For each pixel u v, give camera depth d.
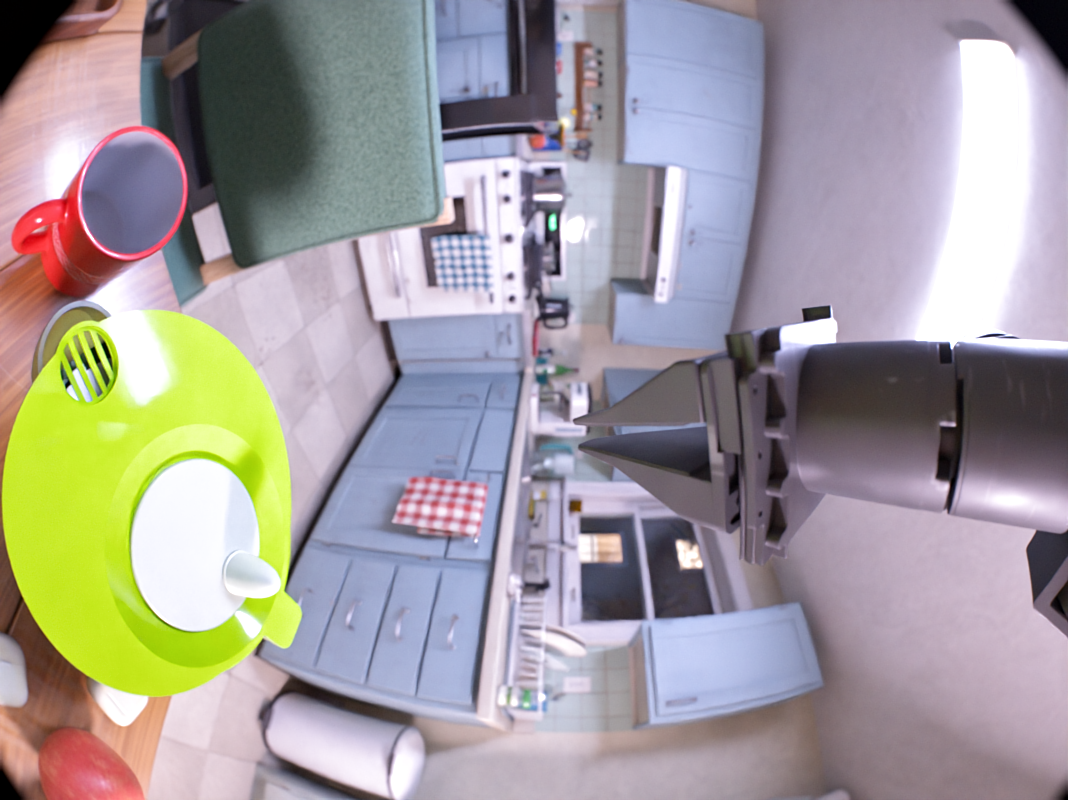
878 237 0.830
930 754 0.335
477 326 1.872
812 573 1.298
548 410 2.015
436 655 0.875
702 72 1.109
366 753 0.782
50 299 0.061
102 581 0.060
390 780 0.728
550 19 0.328
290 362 1.191
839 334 1.171
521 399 1.797
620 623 1.590
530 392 1.922
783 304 1.588
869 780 0.513
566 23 1.159
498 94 1.108
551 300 2.168
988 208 0.295
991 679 0.261
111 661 0.051
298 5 0.147
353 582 1.039
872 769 0.533
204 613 0.119
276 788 0.586
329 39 0.199
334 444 1.538
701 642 1.118
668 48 1.051
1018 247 0.255
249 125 0.248
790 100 1.039
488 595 1.051
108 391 0.073
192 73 0.263
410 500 1.244
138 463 0.089
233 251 0.367
